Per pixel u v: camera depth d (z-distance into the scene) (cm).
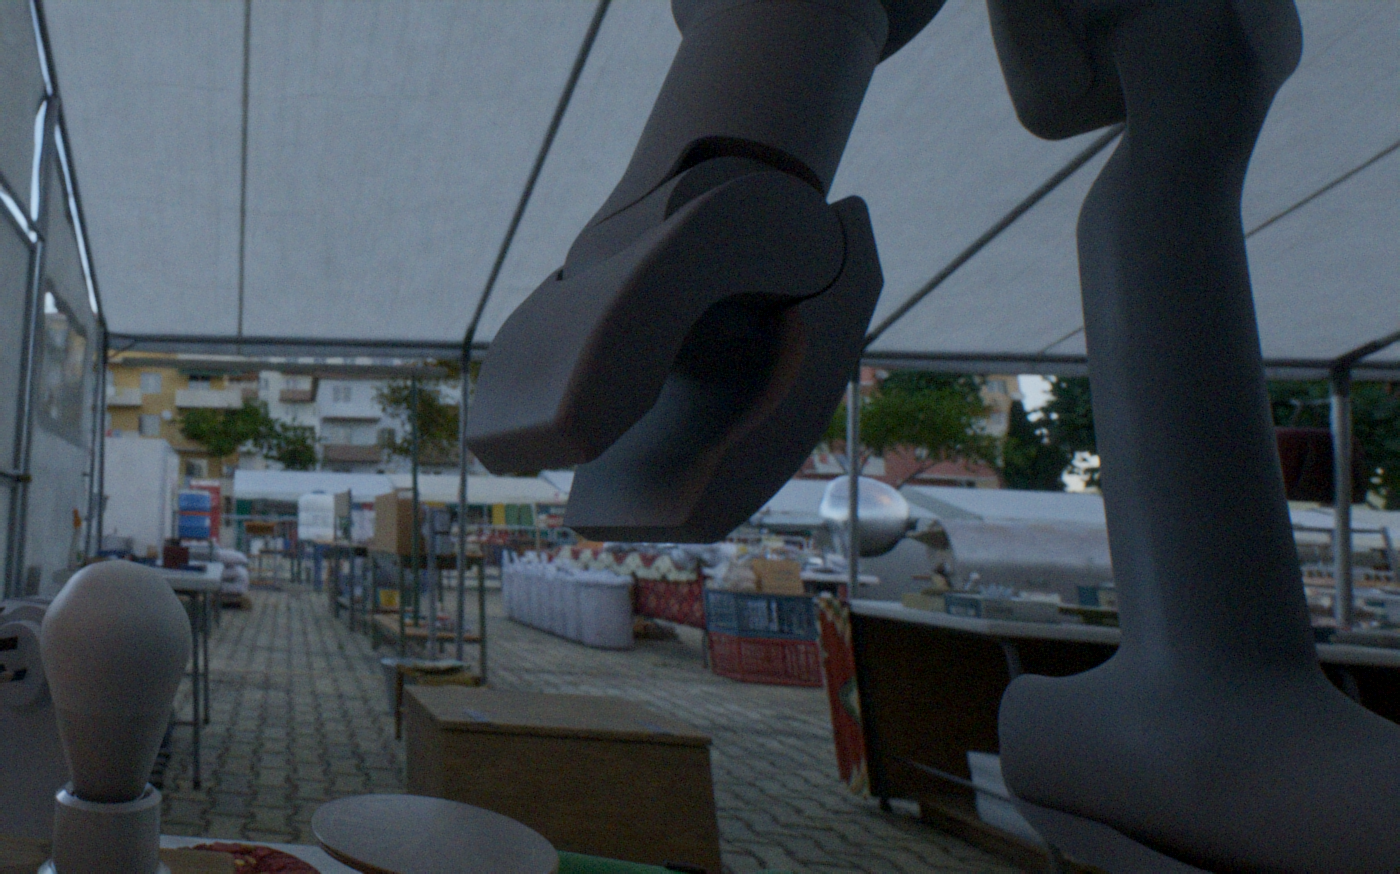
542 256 389.4
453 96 313.1
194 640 298.5
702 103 29.5
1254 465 35.8
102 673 29.4
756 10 30.2
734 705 481.7
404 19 289.2
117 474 1056.1
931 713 313.2
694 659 662.0
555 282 31.4
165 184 366.7
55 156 342.9
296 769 318.3
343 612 928.9
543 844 33.9
